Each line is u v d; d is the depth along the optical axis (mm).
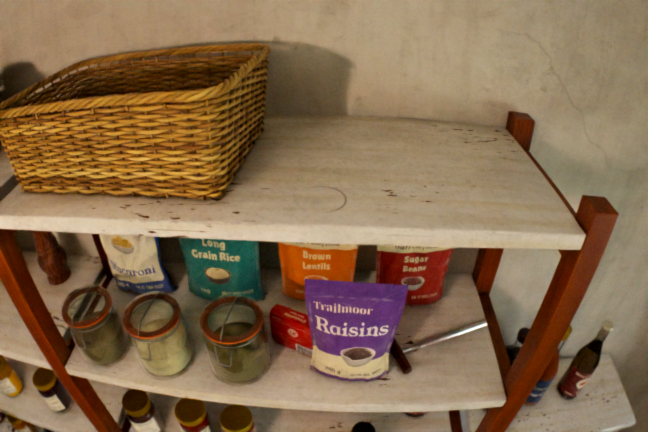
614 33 540
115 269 757
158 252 733
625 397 860
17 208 454
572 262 436
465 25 580
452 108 662
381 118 665
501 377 624
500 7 555
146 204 454
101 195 473
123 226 434
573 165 697
